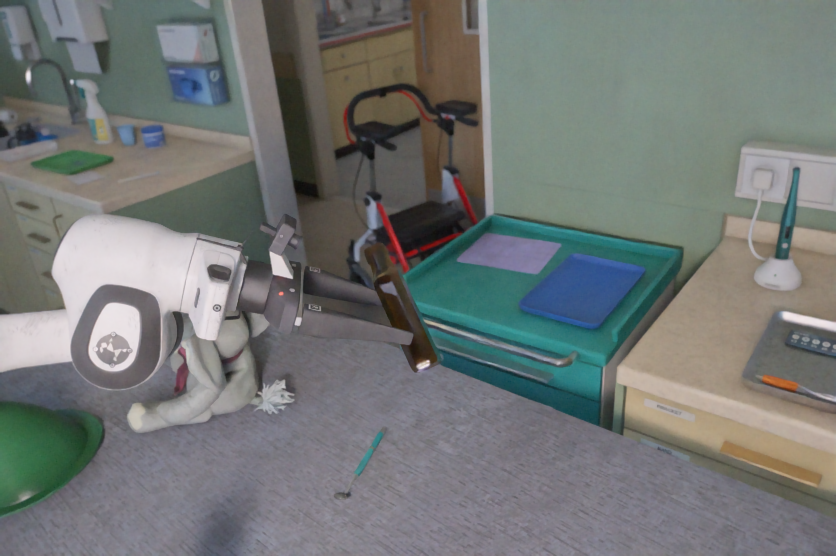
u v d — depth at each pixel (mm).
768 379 1046
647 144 1577
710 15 1384
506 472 973
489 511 911
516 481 956
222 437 1093
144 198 2205
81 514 966
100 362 677
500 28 1686
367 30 5267
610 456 985
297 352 1300
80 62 2904
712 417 1085
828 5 1255
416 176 4871
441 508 923
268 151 2525
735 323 1220
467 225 3823
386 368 1229
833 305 1247
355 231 4056
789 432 991
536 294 1475
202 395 1080
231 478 1007
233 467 1028
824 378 1056
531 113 1731
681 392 1076
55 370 1312
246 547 889
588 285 1494
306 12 4091
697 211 1569
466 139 3583
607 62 1555
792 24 1303
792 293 1296
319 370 1240
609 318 1372
